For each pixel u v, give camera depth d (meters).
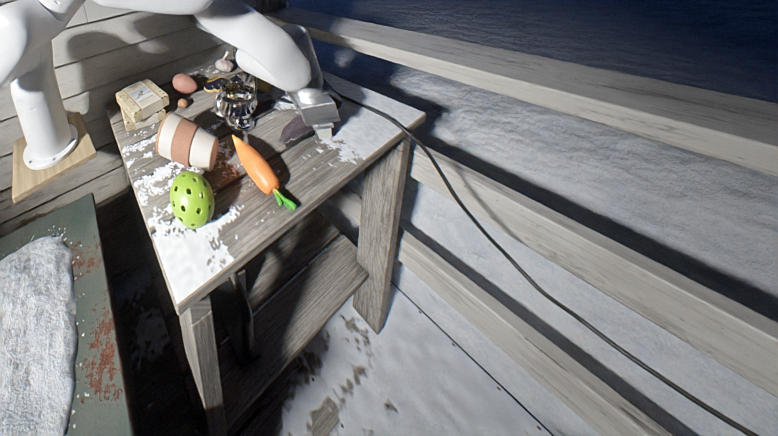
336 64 1.186
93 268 0.493
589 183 0.566
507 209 0.477
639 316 0.474
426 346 0.664
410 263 0.661
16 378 0.359
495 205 0.491
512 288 0.591
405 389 0.608
